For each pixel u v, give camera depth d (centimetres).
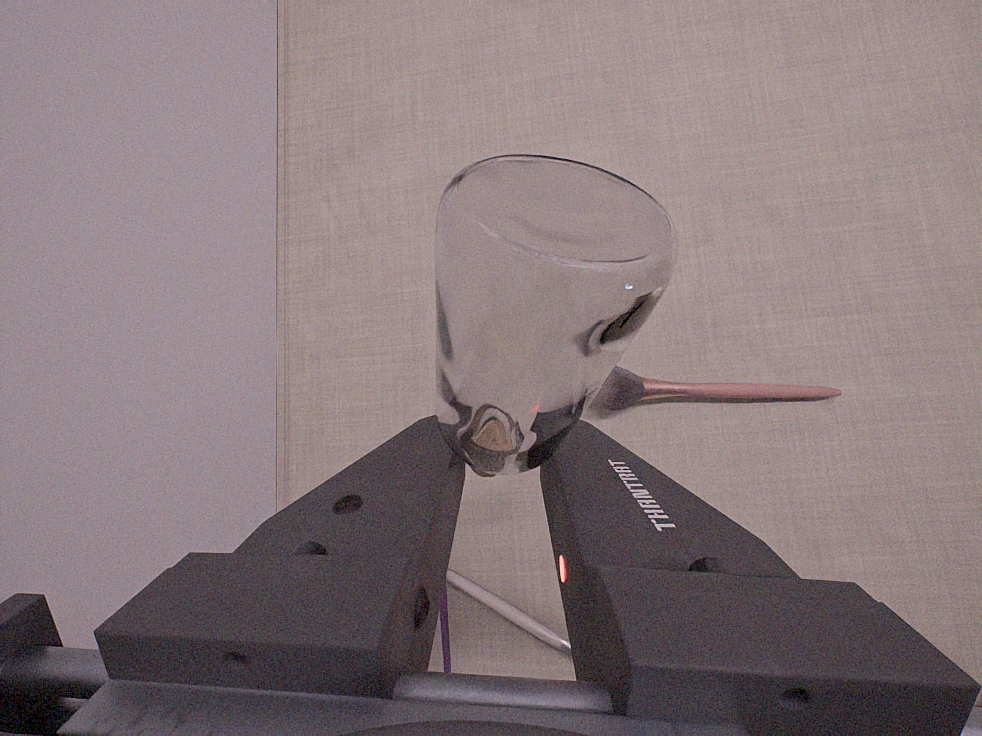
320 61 32.6
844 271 25.3
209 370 23.2
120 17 19.4
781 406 24.8
